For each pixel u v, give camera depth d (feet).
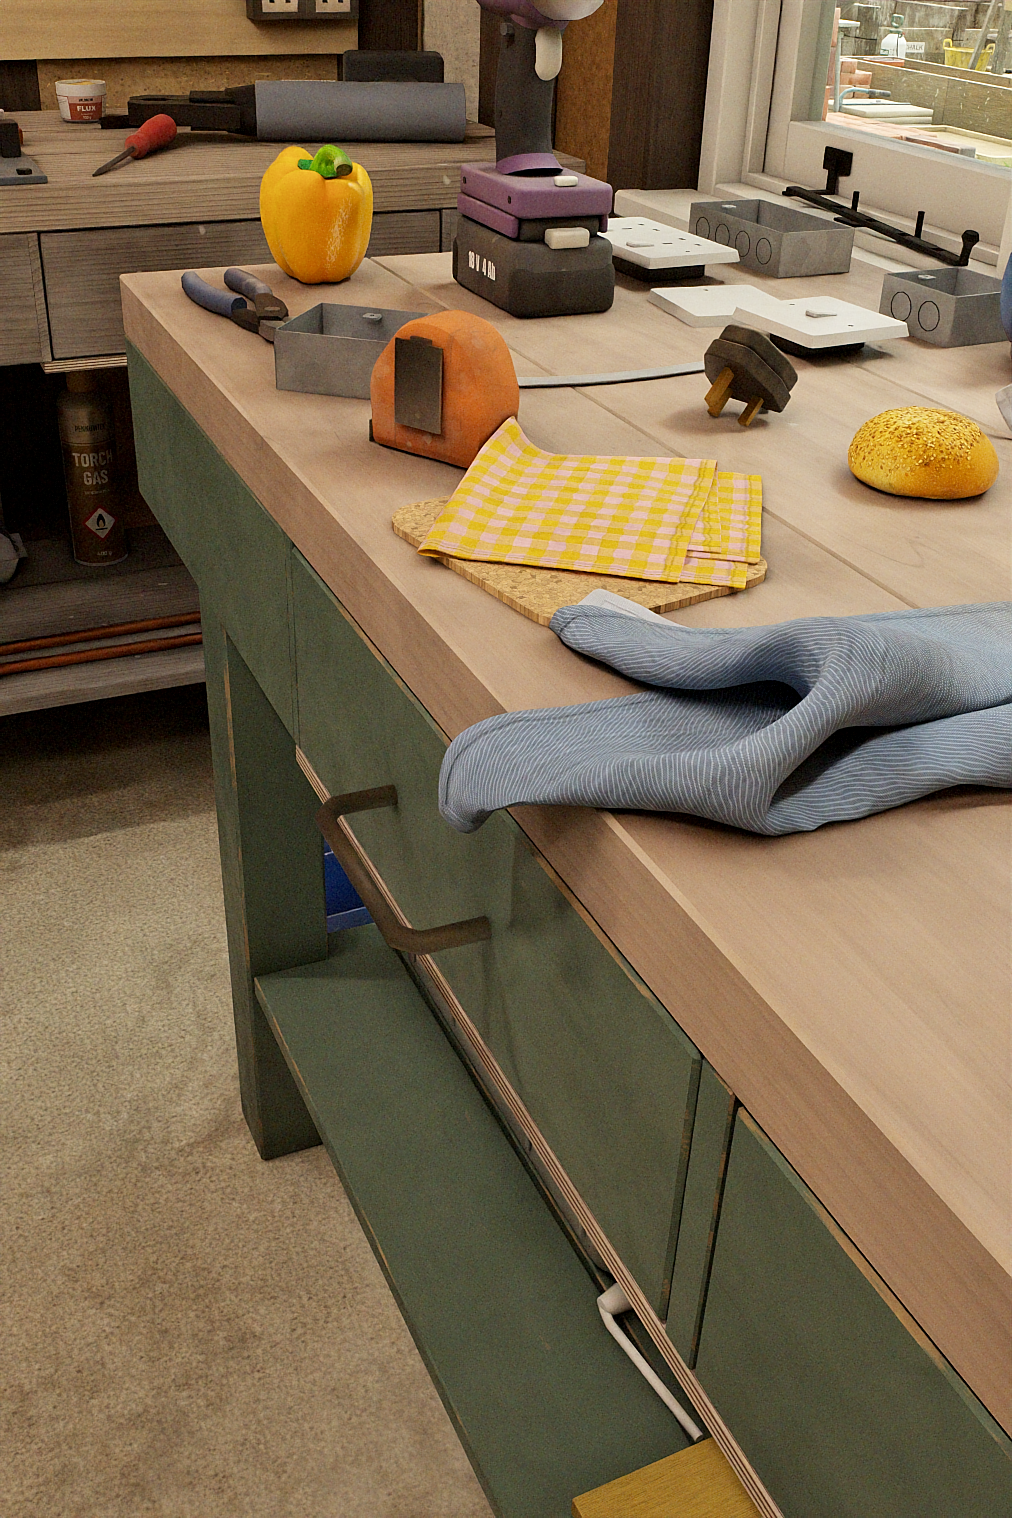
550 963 1.797
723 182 5.208
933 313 3.274
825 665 1.552
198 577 3.382
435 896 2.173
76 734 6.859
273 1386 3.924
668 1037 1.528
